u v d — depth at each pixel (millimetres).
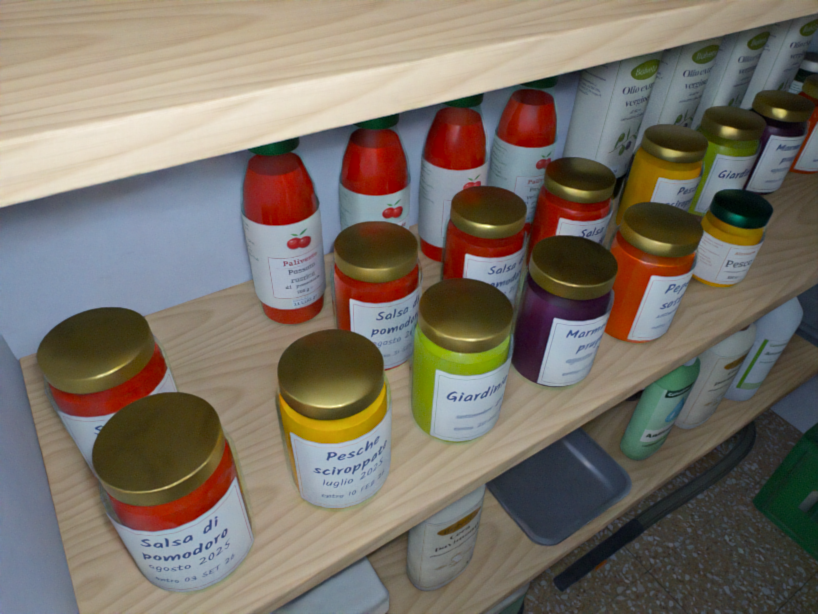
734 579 1263
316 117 223
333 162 663
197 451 363
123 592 426
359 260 513
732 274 692
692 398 952
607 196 631
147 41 237
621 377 600
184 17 261
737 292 709
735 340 875
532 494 897
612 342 637
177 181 575
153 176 559
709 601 1227
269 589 431
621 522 1351
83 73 211
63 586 413
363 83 225
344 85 221
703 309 683
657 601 1223
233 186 612
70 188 189
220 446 373
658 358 622
